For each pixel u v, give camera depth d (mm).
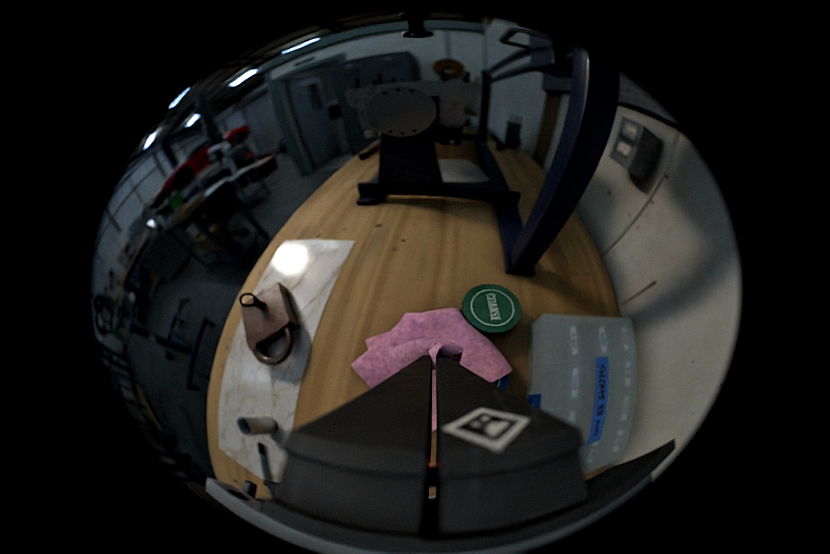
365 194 369
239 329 234
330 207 378
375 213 352
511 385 188
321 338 229
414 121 199
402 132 219
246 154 5218
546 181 147
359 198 367
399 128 213
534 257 227
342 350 220
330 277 276
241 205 1232
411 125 206
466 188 325
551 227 175
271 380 195
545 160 480
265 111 3453
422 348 121
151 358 850
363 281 271
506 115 745
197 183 1752
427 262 283
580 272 263
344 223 342
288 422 166
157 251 1089
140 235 2102
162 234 1072
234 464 100
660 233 128
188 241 1946
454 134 250
